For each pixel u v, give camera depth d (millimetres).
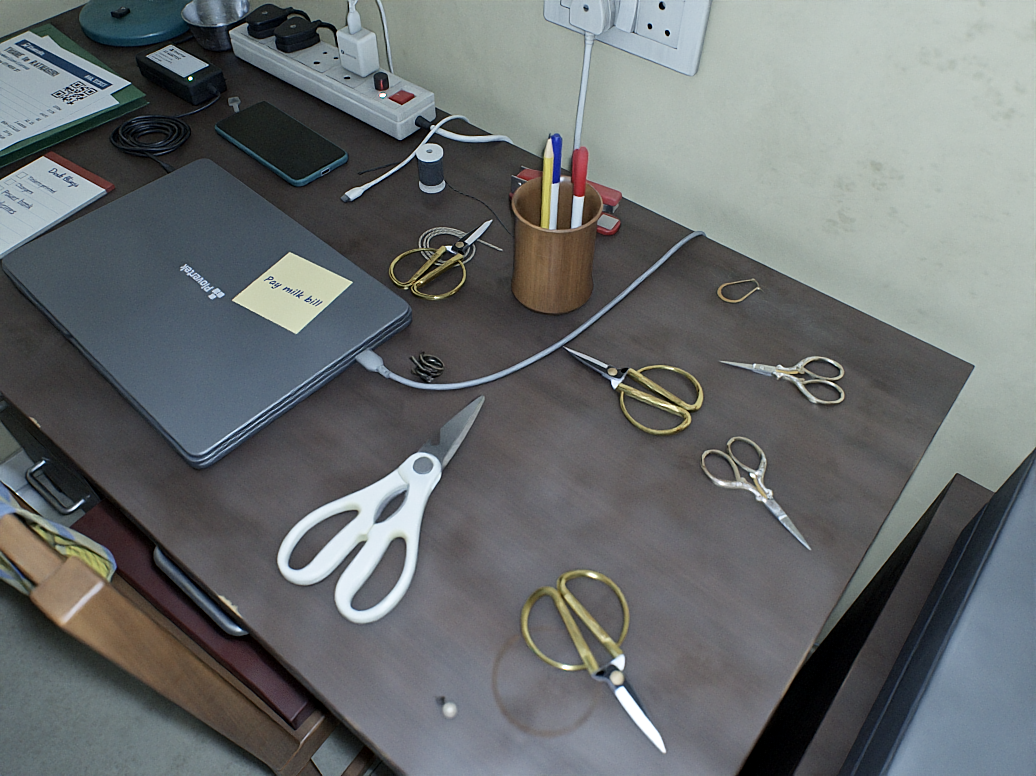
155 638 512
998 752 469
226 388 651
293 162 867
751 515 604
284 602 556
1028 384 729
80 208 826
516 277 732
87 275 734
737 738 502
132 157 885
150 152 884
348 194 836
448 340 715
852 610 960
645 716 504
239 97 964
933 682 496
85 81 960
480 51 916
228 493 612
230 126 910
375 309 710
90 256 751
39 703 1239
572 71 848
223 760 1189
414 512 590
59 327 701
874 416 664
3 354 700
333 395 674
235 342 683
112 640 477
